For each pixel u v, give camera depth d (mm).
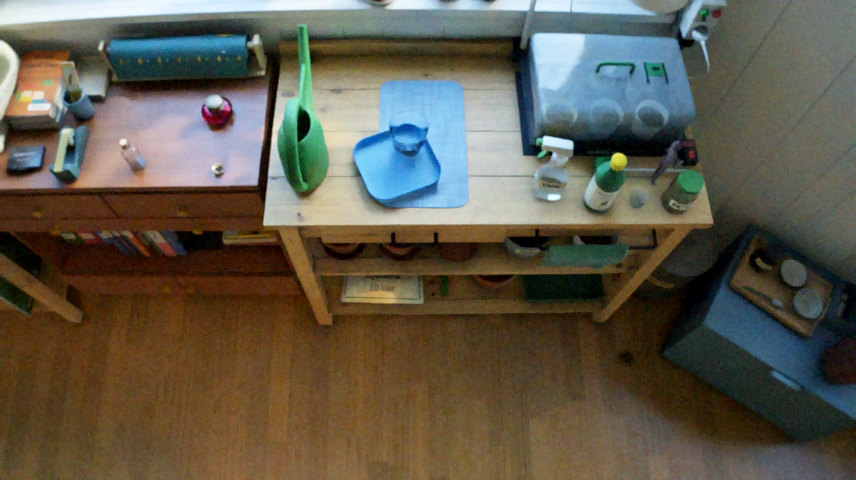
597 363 2182
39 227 1647
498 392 2136
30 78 1518
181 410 2084
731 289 1874
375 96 1586
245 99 1576
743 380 1968
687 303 2237
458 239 1560
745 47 1529
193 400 2100
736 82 1632
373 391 2129
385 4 1487
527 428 2088
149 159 1501
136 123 1542
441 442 2065
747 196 1939
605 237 1801
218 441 2047
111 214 1585
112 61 1514
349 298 2064
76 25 1487
